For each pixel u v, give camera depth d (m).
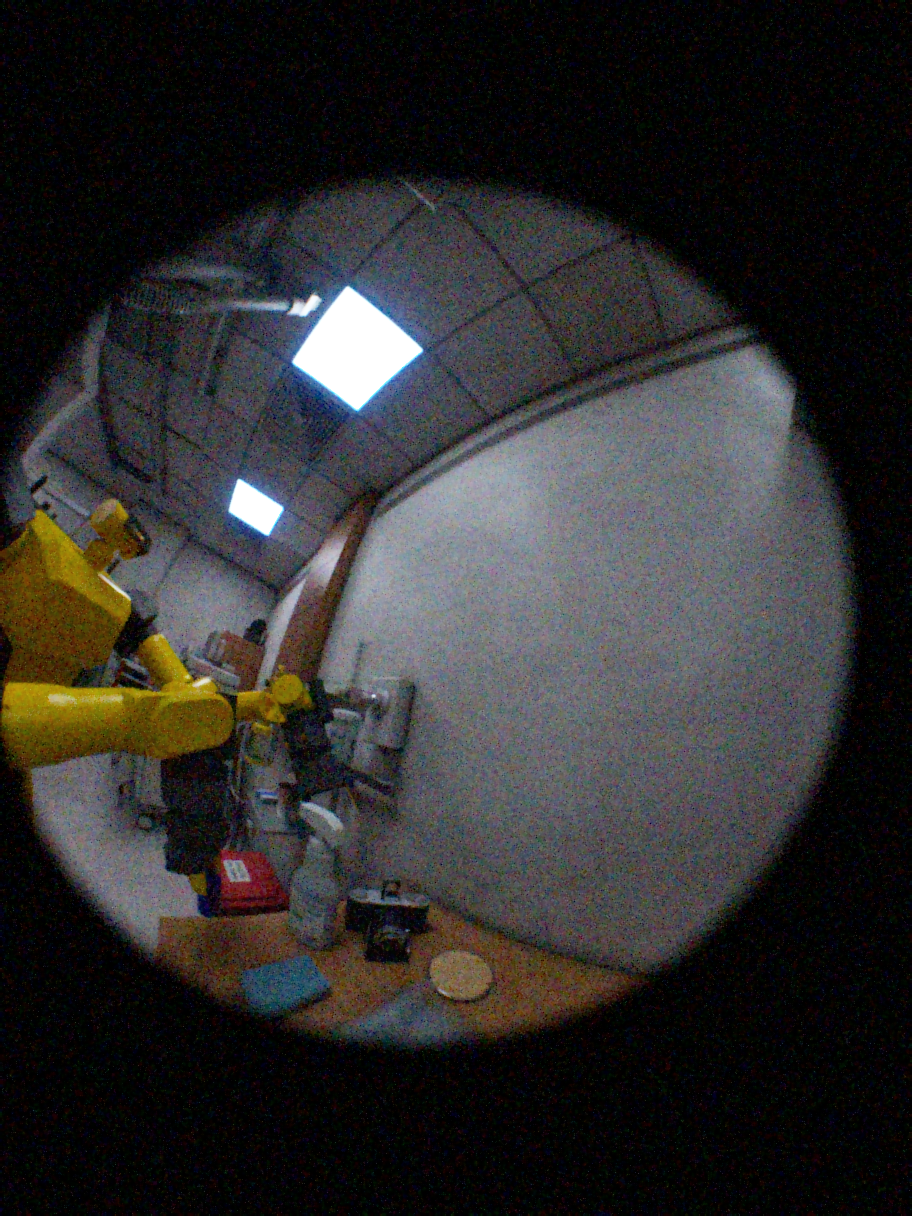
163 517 1.990
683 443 0.299
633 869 0.134
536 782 0.330
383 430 1.277
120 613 0.230
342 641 1.074
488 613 0.593
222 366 0.723
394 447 1.389
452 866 0.318
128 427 0.842
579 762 0.299
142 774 0.676
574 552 0.482
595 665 0.359
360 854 0.461
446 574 0.775
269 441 1.328
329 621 1.251
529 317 0.517
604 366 0.597
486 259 0.304
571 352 0.608
